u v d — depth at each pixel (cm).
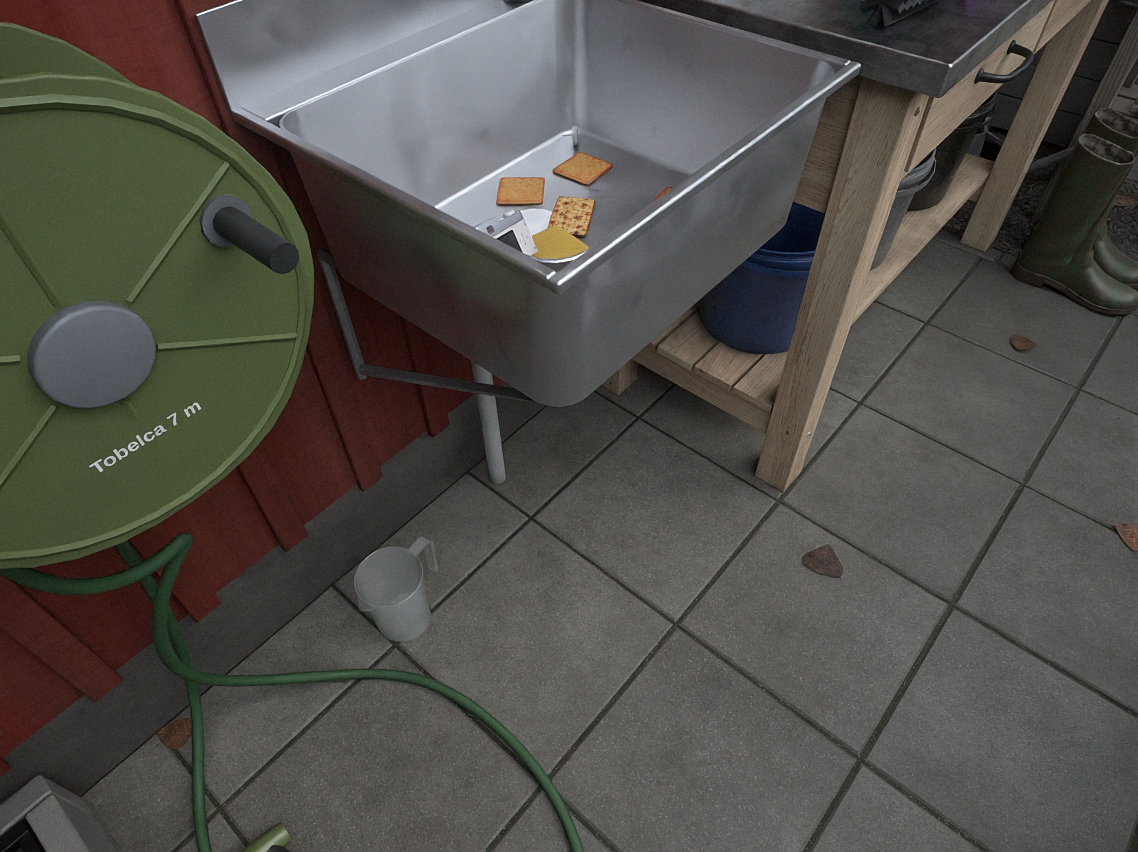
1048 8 122.1
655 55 101.1
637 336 80.6
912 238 175.8
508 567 144.0
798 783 116.9
